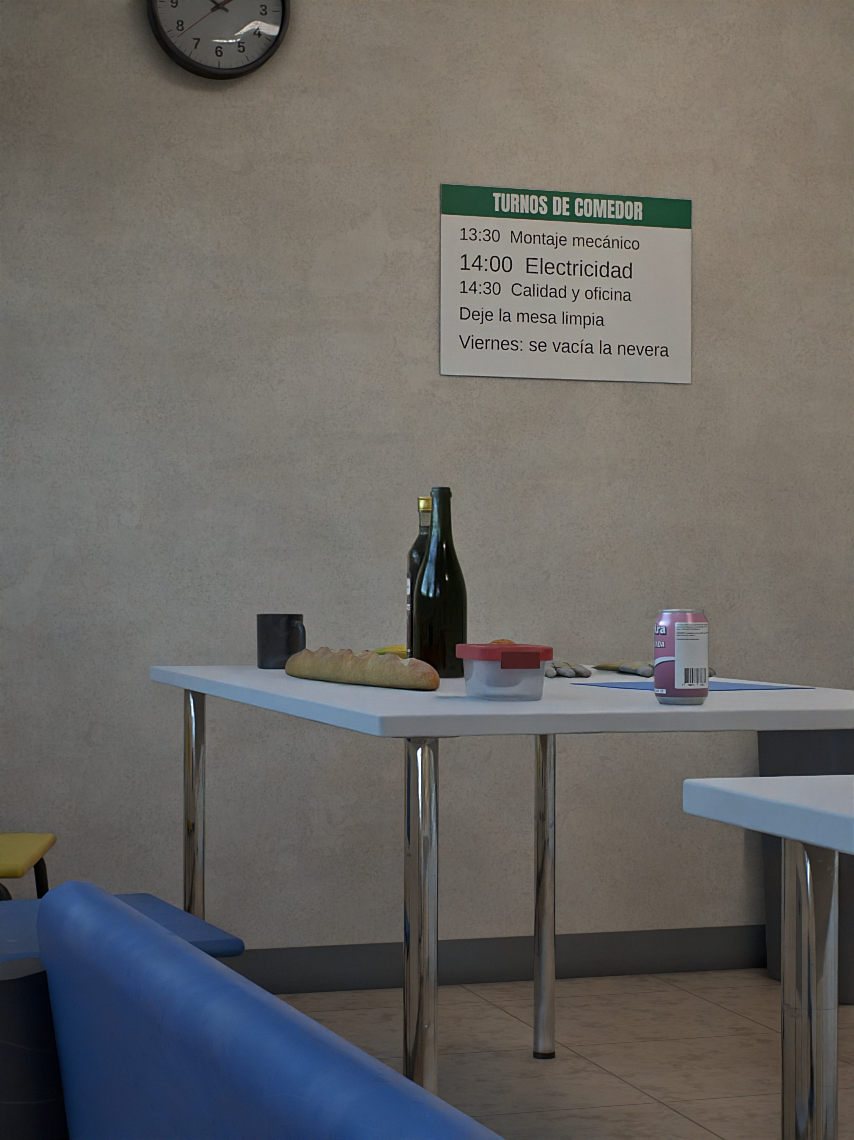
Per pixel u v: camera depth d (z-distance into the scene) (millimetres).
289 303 4472
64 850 4326
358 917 4513
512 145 4624
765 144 4807
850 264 4871
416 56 4558
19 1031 419
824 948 1464
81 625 4338
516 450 4624
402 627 4545
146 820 4377
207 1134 309
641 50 4716
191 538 4407
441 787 4570
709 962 4757
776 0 4816
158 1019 330
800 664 4829
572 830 4660
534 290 4633
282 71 4469
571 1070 3763
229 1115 294
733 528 4780
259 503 4451
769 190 4810
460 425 4586
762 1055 3890
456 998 4422
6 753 4292
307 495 4483
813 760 4435
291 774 4470
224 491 4429
